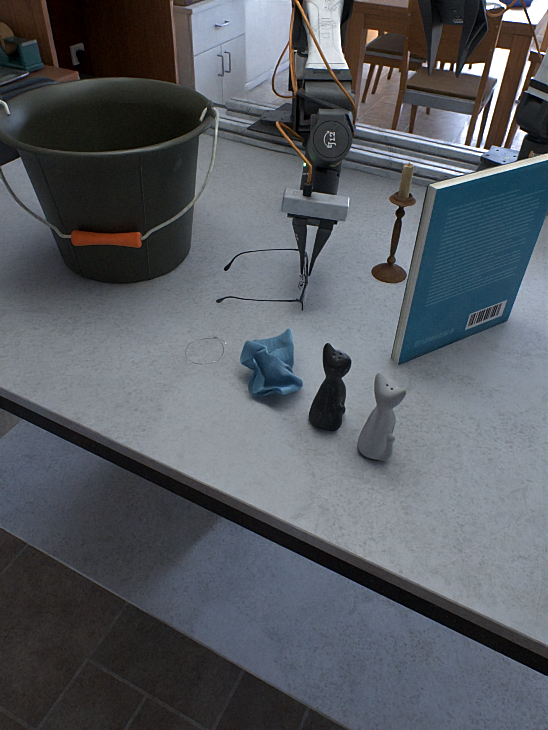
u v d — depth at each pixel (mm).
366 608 1221
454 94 3003
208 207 1157
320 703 1086
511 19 2949
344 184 1249
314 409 721
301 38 1020
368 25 3242
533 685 1119
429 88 3044
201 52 2953
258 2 4116
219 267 1000
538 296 961
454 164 1319
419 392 788
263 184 1239
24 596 1464
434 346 846
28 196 1171
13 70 1979
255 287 959
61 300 919
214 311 908
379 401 651
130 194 836
